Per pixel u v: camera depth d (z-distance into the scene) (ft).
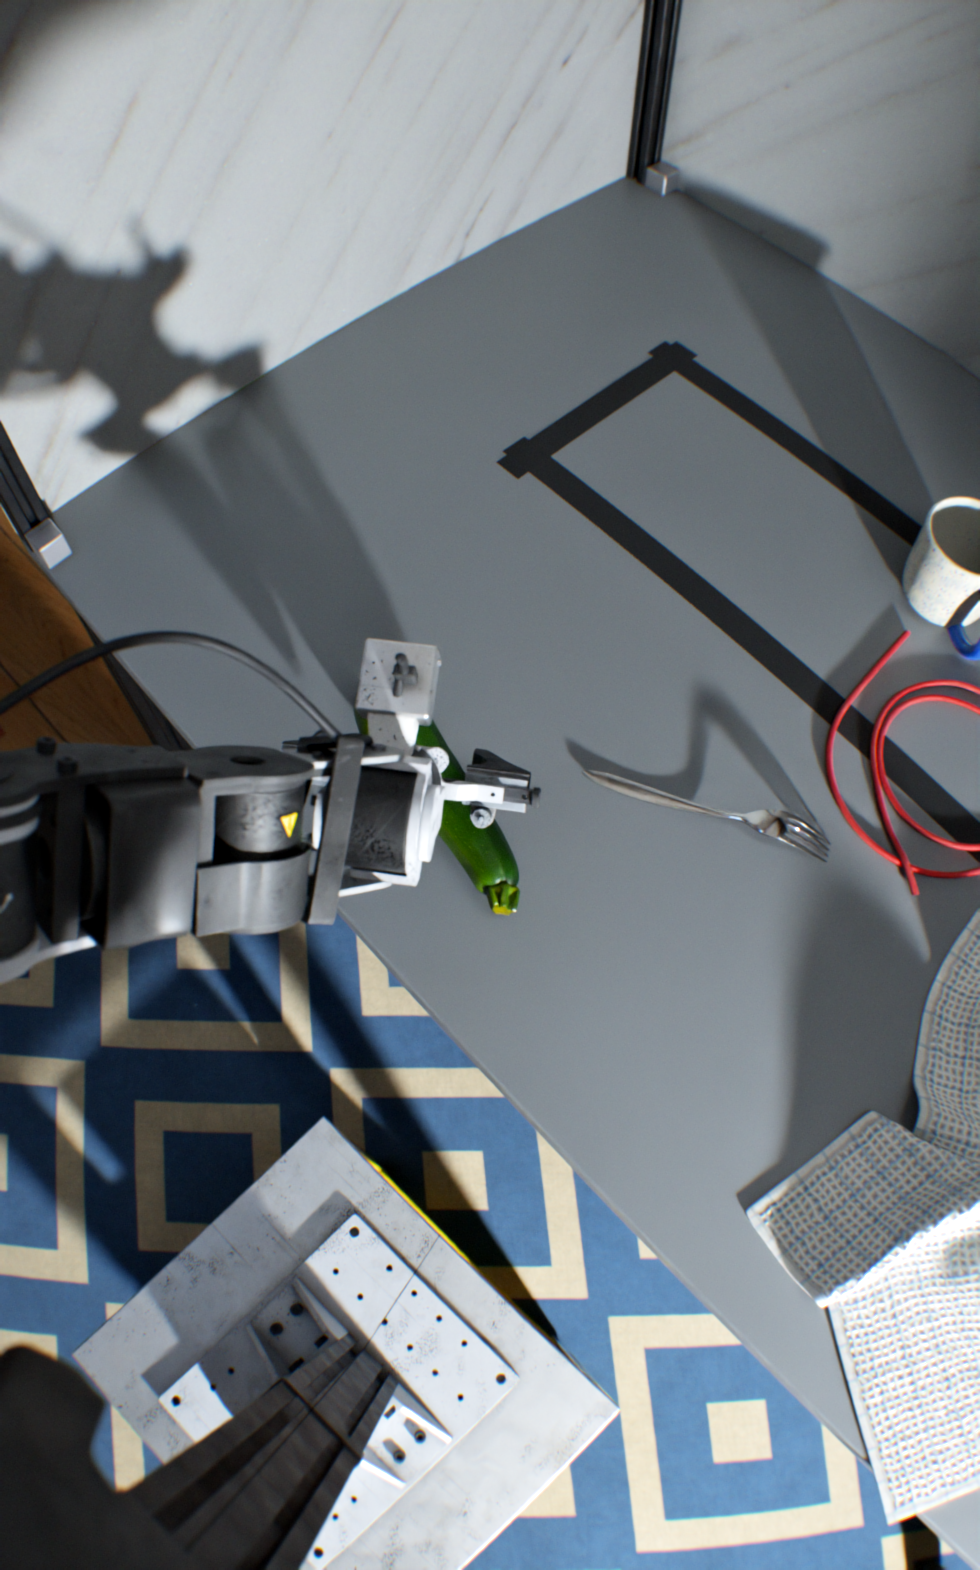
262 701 2.544
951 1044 2.116
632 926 2.274
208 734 2.508
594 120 3.175
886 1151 2.002
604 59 2.962
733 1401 3.754
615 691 2.533
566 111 3.052
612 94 3.125
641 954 2.245
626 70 3.071
